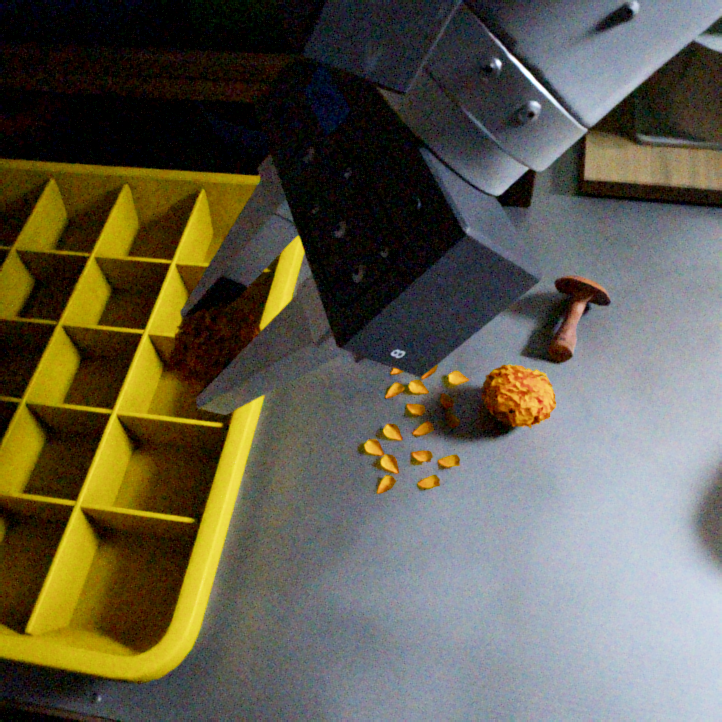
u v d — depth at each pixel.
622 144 0.527
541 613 0.374
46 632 0.363
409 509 0.410
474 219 0.205
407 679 0.362
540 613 0.374
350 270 0.225
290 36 0.149
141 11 0.469
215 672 0.371
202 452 0.437
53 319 0.502
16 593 0.399
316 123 0.260
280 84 0.286
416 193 0.213
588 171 0.515
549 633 0.369
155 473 0.432
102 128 0.613
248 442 0.400
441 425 0.437
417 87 0.213
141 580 0.398
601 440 0.423
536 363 0.455
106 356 0.478
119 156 0.592
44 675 0.377
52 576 0.365
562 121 0.214
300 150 0.263
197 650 0.378
